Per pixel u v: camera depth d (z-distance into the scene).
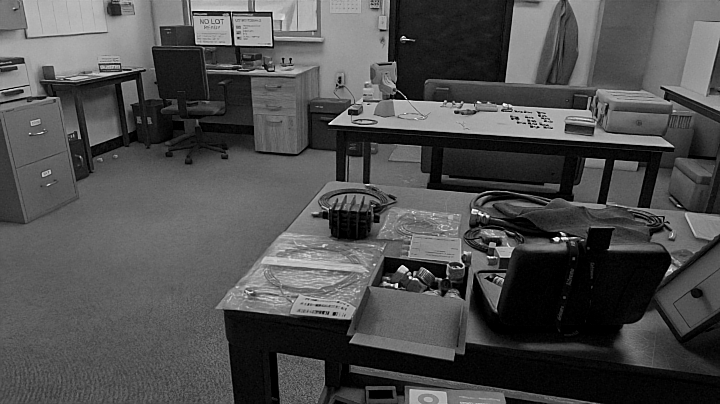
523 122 2.443
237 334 0.775
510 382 0.696
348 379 1.539
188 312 2.212
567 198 3.024
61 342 1.995
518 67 4.476
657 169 2.129
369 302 0.714
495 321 0.710
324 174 4.066
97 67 4.386
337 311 0.741
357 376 1.527
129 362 1.893
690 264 0.668
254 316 0.755
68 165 3.369
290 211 3.324
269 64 4.623
